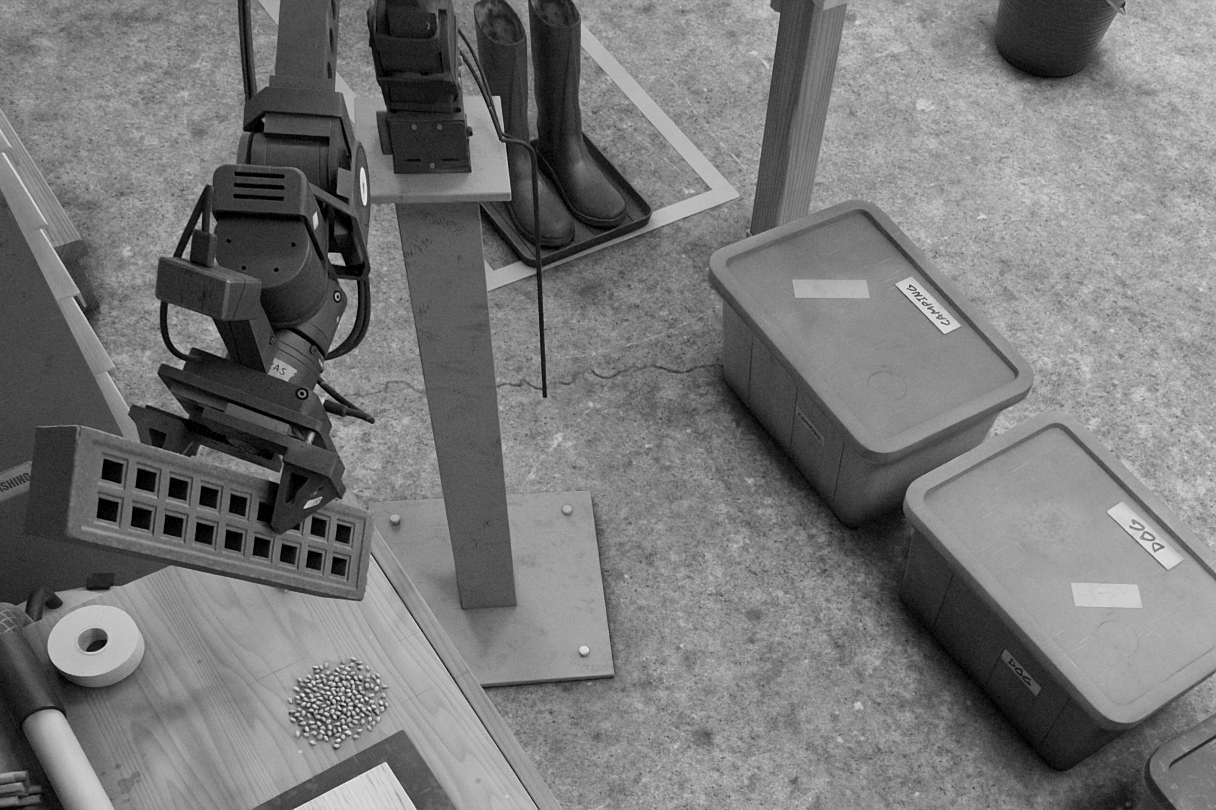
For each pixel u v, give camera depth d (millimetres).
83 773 1004
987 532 2047
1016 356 2223
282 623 1122
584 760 2098
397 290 2541
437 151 1377
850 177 2823
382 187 1385
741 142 2843
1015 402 2202
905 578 2245
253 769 1055
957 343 2235
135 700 1075
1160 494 2480
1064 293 2715
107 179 2608
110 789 1036
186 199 2602
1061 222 2819
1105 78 3075
